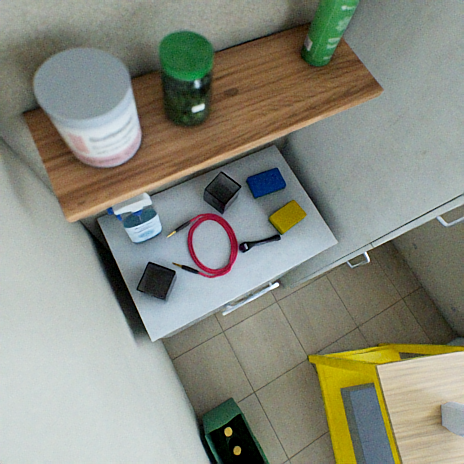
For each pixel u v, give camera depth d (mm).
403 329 1800
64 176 479
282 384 1637
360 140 797
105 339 575
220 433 1531
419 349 1422
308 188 1116
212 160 520
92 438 338
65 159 488
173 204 986
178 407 1070
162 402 828
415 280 1905
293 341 1713
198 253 944
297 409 1606
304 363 1682
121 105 393
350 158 858
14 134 540
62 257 552
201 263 929
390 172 754
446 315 1821
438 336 1808
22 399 251
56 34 430
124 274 901
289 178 1061
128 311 999
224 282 924
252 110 557
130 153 485
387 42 622
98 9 428
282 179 1022
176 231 947
